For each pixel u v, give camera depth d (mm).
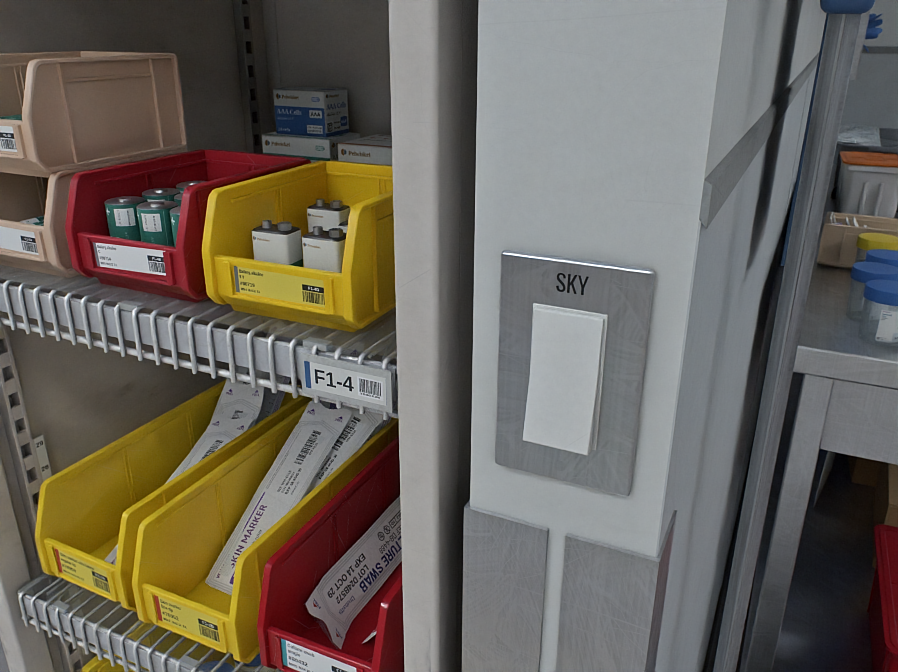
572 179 331
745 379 1018
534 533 402
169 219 507
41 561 682
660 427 353
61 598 709
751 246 650
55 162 516
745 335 816
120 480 743
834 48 415
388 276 471
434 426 410
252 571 595
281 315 470
